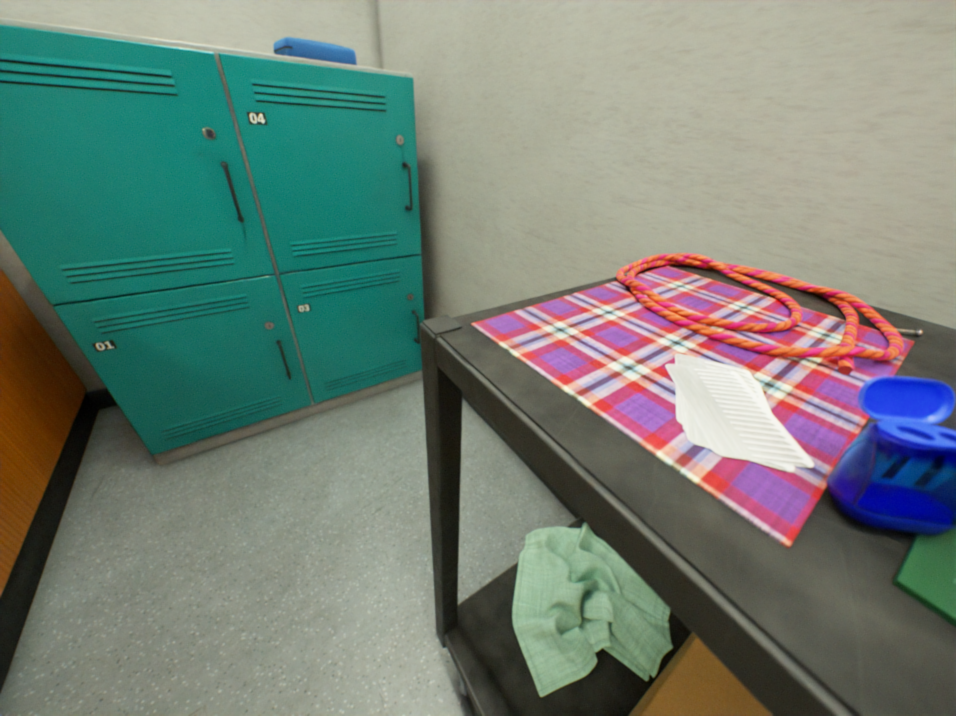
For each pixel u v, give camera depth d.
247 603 0.821
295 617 0.802
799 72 0.427
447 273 1.329
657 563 0.151
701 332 0.302
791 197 0.463
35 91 0.669
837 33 0.394
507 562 0.925
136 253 0.854
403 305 1.337
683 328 0.315
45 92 0.676
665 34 0.533
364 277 1.198
